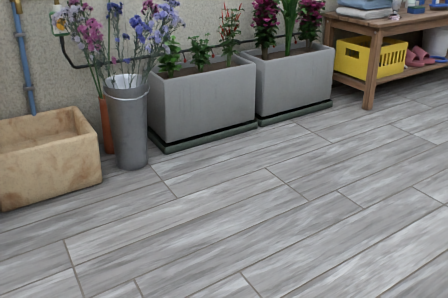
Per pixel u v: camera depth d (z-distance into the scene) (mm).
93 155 1631
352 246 1358
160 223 1462
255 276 1236
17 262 1284
